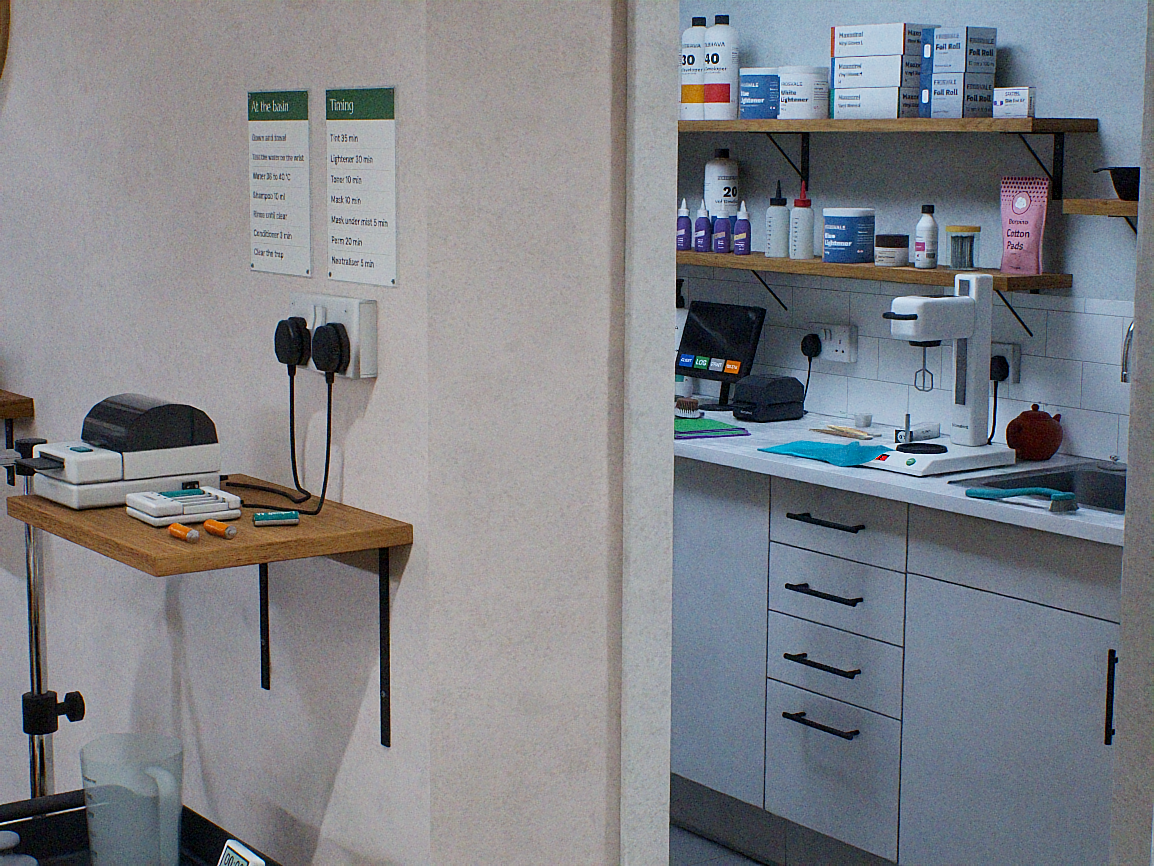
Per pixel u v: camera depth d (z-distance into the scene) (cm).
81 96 282.3
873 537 400.1
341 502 231.4
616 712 234.8
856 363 476.3
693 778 453.1
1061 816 366.5
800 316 490.7
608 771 235.2
